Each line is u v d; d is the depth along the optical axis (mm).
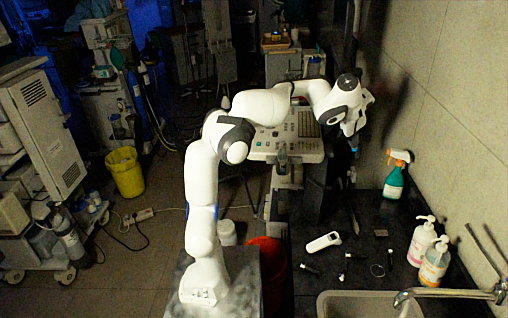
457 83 942
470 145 885
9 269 2045
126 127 3058
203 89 4647
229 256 1348
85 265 2031
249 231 2401
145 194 2860
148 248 2326
